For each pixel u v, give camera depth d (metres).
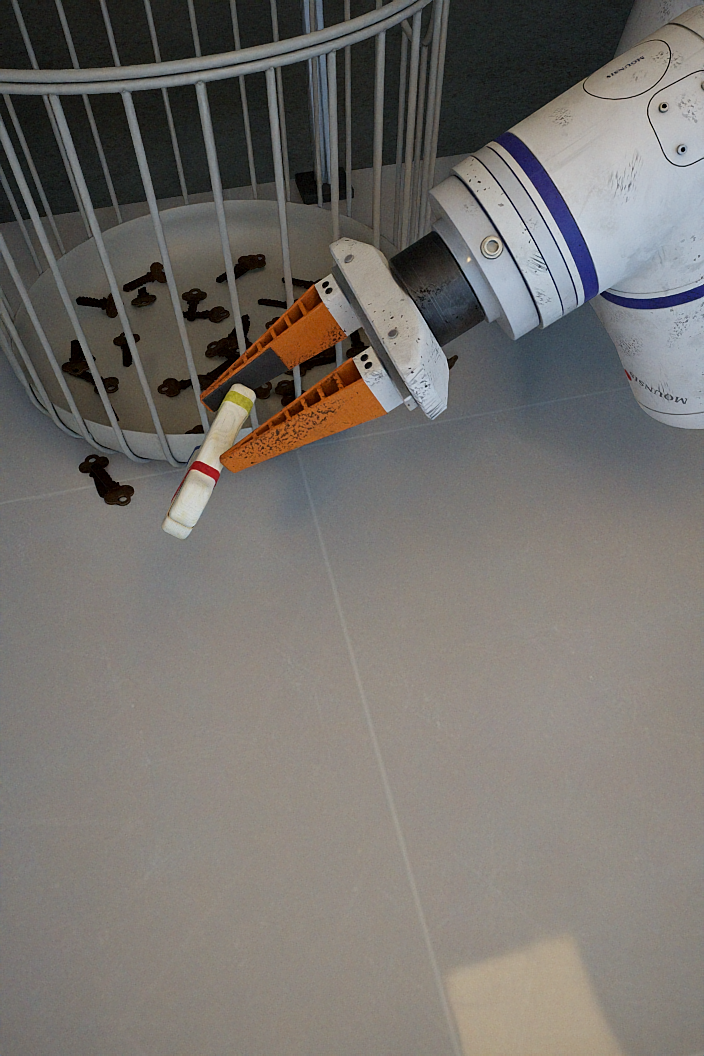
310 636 0.594
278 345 0.503
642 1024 0.429
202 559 0.645
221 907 0.476
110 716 0.560
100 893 0.484
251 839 0.501
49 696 0.572
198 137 1.243
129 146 1.232
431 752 0.533
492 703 0.554
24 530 0.673
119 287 0.870
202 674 0.578
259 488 0.692
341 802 0.514
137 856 0.498
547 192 0.416
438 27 0.538
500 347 0.800
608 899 0.470
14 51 1.113
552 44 1.247
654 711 0.544
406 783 0.520
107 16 0.743
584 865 0.483
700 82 0.401
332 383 0.467
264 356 0.505
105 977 0.455
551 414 0.735
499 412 0.740
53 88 0.438
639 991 0.439
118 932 0.470
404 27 0.671
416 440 0.721
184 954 0.461
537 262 0.426
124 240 0.870
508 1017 0.434
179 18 1.125
